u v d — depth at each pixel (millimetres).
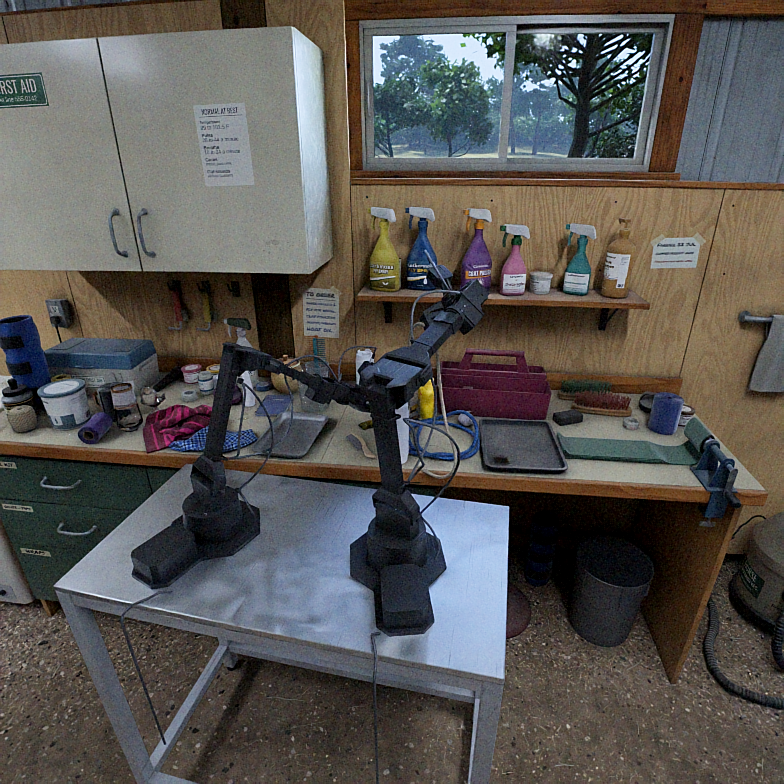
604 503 2088
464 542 1121
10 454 1539
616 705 1622
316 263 1576
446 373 1759
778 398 1810
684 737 1522
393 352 932
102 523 1656
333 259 1794
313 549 1101
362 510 1226
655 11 1490
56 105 1381
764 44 1520
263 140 1359
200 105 1339
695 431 1418
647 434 1573
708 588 1495
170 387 1917
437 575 1019
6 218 1540
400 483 964
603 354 1821
